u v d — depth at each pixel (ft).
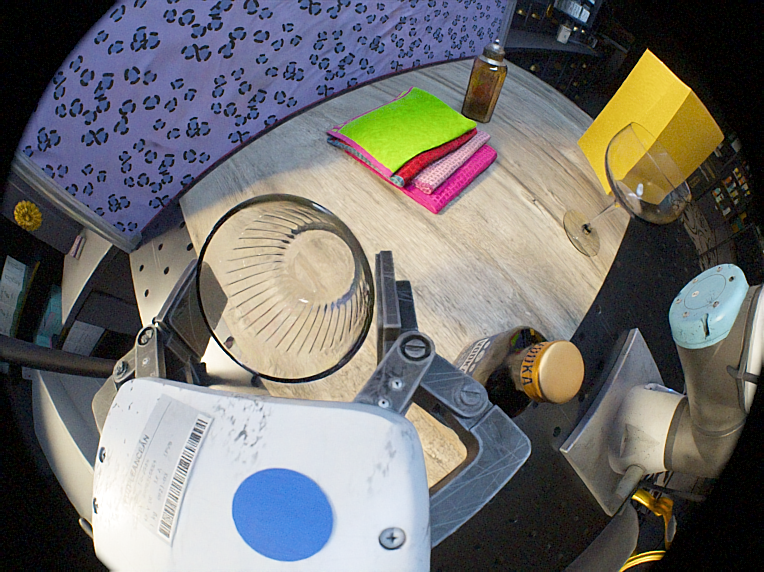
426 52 1.229
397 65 1.235
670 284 0.810
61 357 0.222
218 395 0.167
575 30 2.452
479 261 0.848
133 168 0.682
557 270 0.835
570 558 0.424
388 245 0.870
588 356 0.735
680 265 0.848
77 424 0.761
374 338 0.776
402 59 1.204
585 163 1.038
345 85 1.183
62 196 0.378
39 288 1.139
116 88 0.342
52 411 0.602
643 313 0.771
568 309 0.787
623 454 0.480
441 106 0.933
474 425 0.203
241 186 0.979
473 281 0.826
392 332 0.248
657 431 0.377
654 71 0.308
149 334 0.225
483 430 0.195
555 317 0.780
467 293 0.814
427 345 0.242
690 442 0.212
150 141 0.666
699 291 0.262
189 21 0.351
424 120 0.910
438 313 0.796
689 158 0.461
